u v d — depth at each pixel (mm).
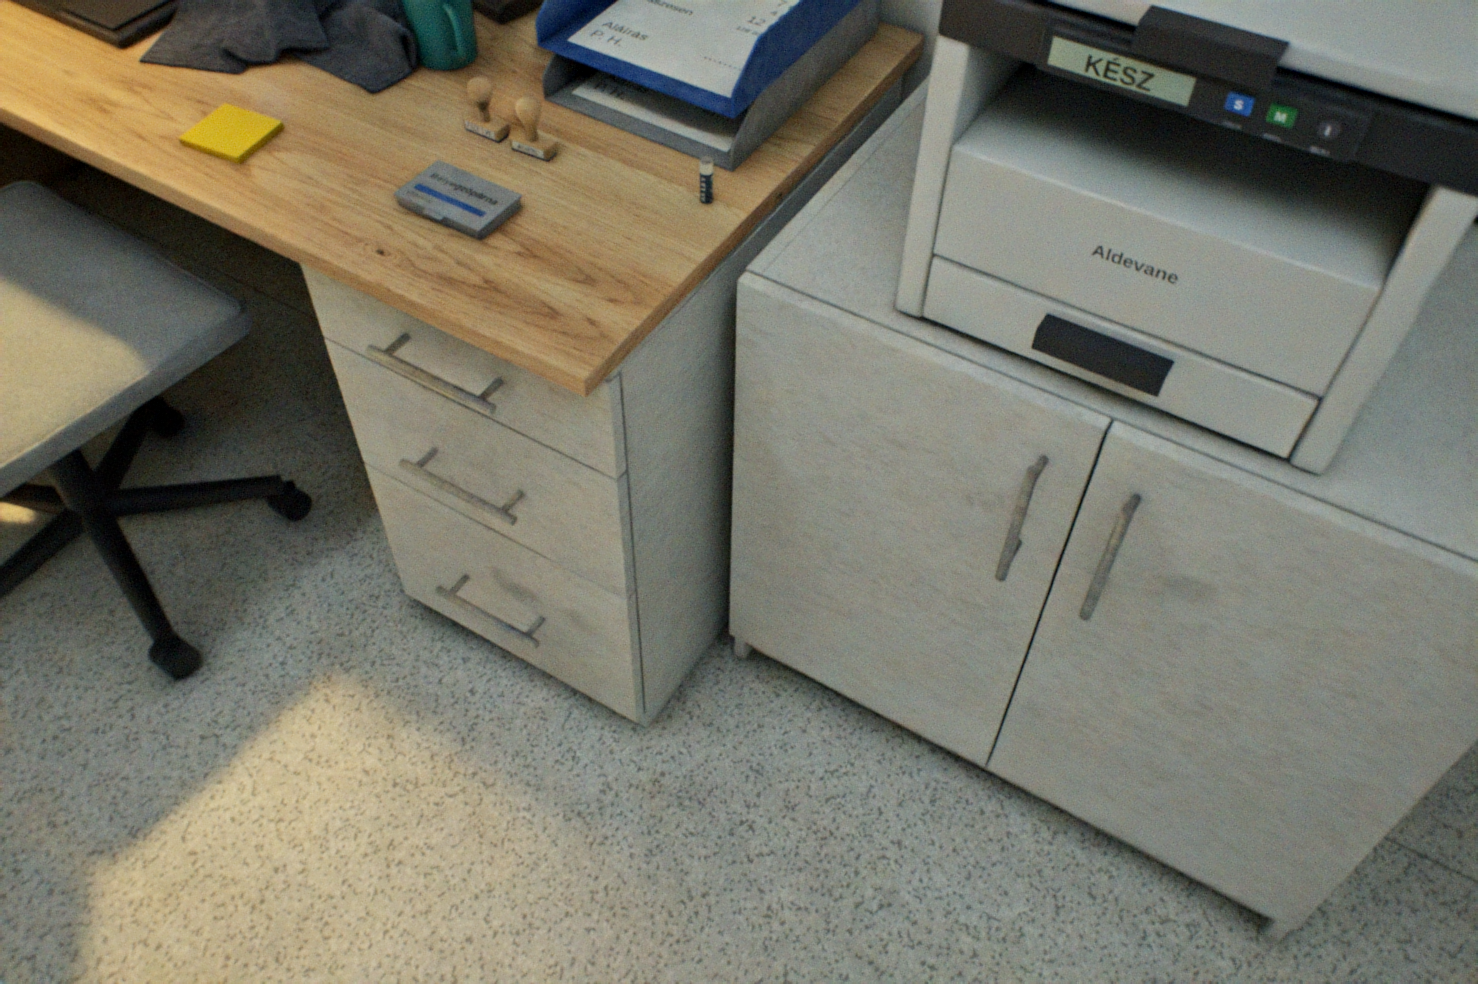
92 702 1752
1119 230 1035
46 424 1468
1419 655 1114
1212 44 876
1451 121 855
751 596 1648
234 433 2089
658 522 1457
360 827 1637
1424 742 1181
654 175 1337
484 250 1248
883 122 1559
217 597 1872
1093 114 1102
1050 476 1208
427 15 1403
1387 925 1583
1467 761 1736
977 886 1600
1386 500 1081
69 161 2541
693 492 1516
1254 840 1417
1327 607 1133
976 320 1174
